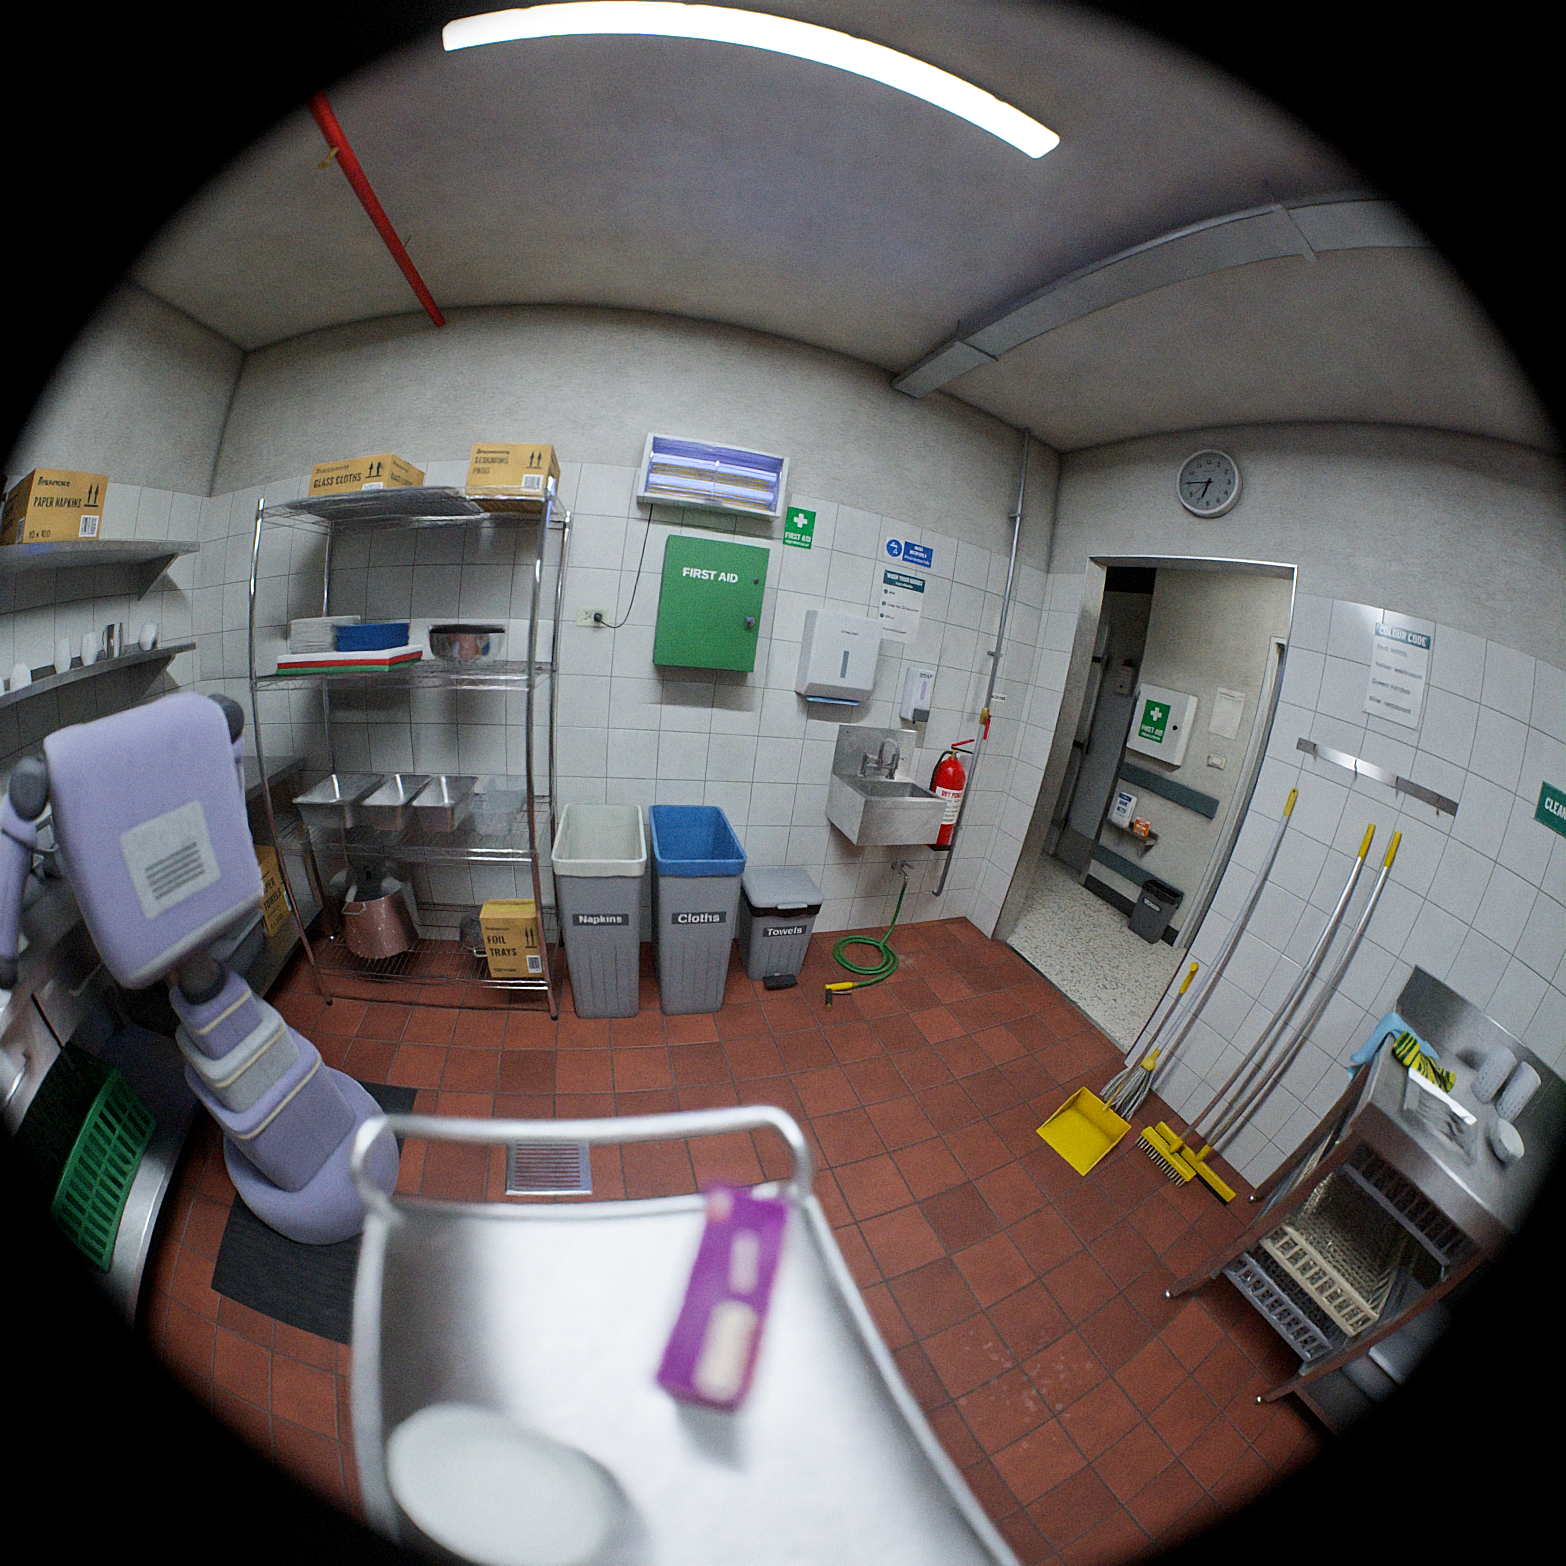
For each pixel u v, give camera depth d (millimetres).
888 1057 1692
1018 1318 707
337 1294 411
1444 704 548
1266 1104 990
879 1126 1379
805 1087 1518
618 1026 1650
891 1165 1232
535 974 1540
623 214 688
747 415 1528
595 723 1781
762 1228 252
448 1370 155
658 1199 1034
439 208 443
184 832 421
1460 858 497
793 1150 429
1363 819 848
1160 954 2503
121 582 485
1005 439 1847
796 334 1401
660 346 1321
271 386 760
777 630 1878
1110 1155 1206
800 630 1906
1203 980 1270
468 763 1661
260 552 1043
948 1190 1141
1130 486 1614
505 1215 336
